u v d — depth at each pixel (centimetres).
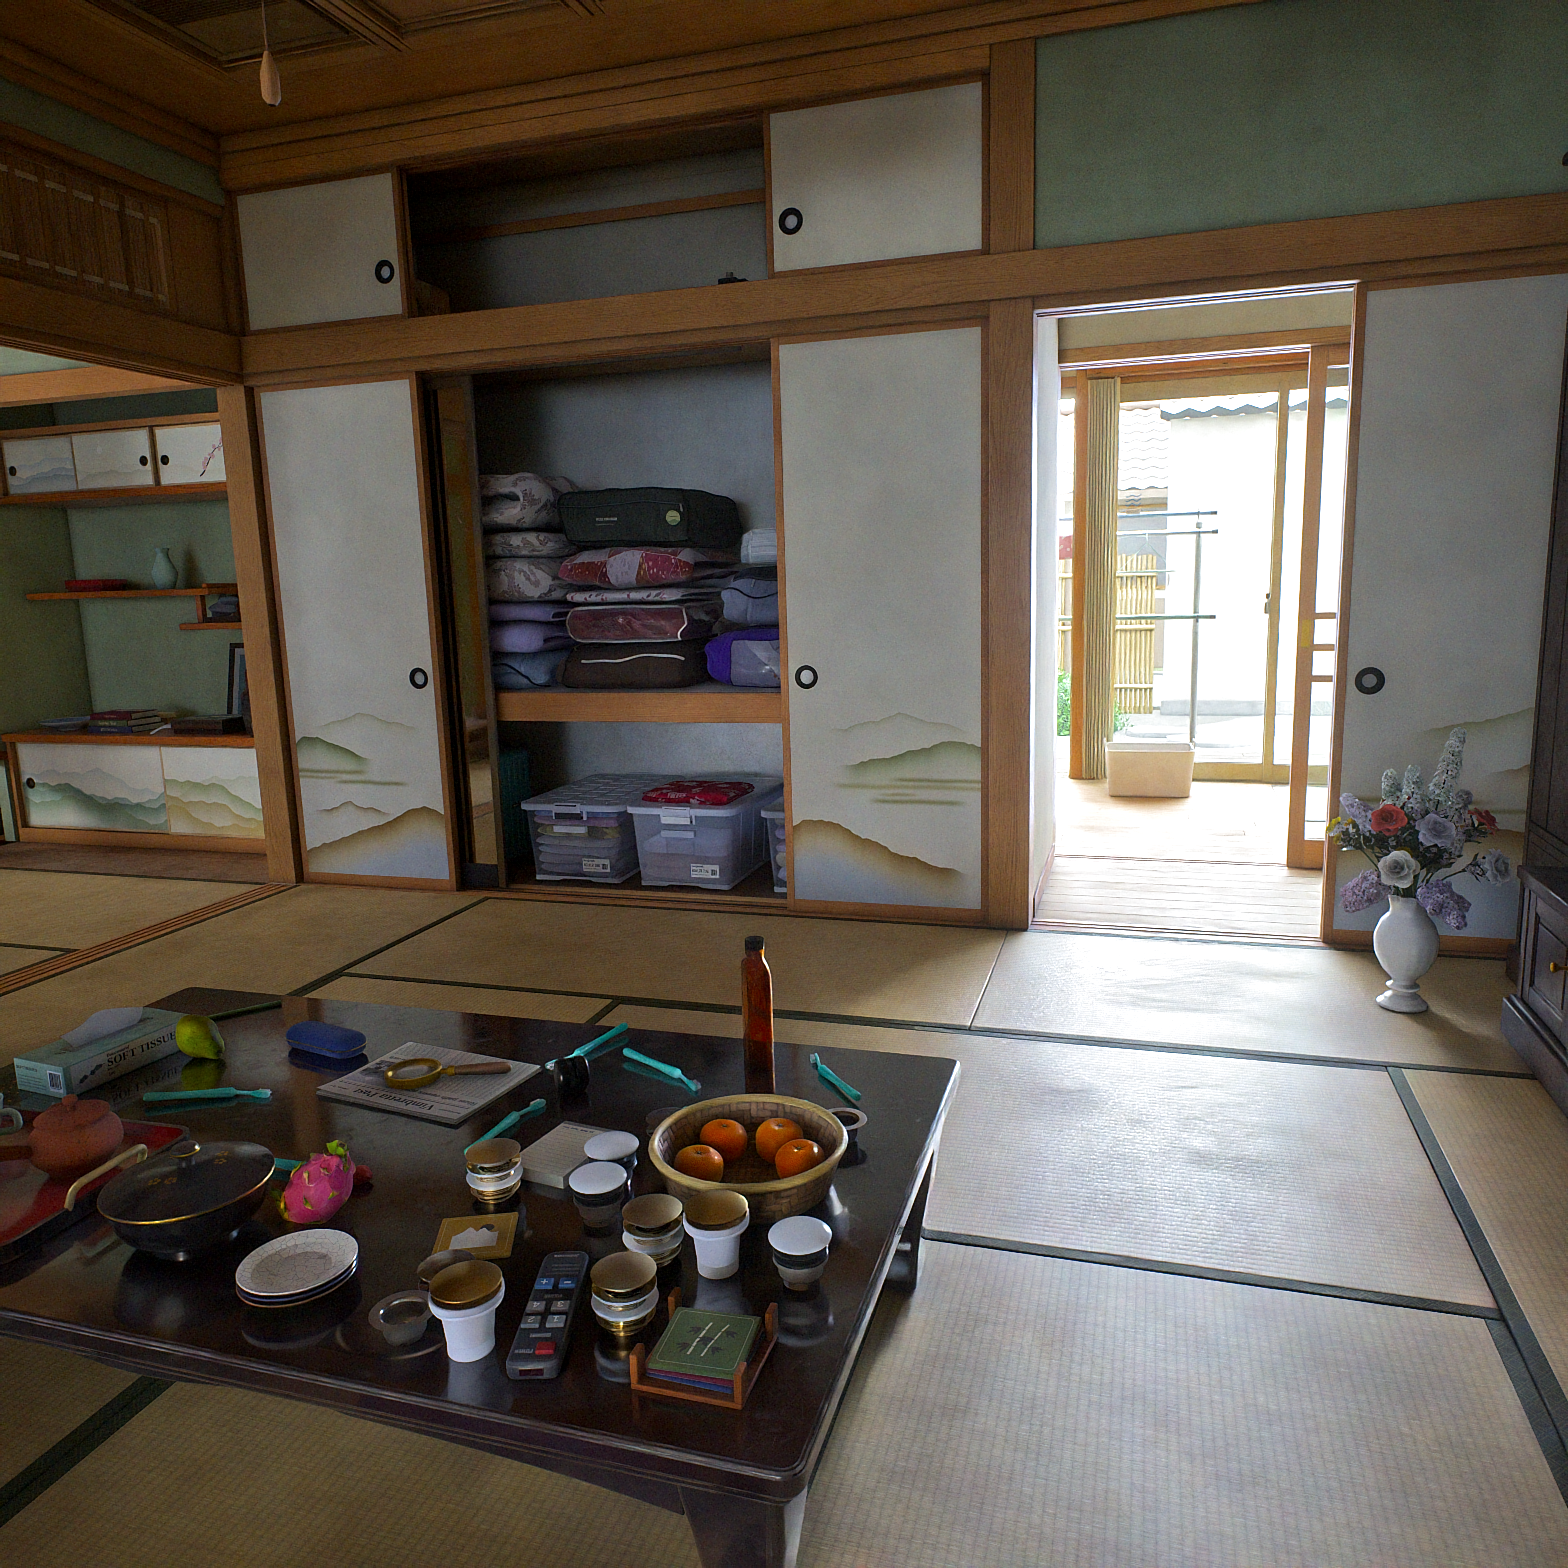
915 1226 184.8
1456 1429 152.0
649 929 382.9
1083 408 604.7
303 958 362.8
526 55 350.0
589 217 469.5
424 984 335.6
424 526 415.3
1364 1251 192.0
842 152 351.2
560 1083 178.1
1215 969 329.2
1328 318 400.4
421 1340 122.1
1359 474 325.2
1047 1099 250.8
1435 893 279.1
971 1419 156.3
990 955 346.9
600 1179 141.5
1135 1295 182.0
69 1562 137.2
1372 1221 200.7
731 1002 314.2
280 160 401.5
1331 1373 163.2
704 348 380.4
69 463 527.2
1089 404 595.3
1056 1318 177.0
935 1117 169.3
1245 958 337.7
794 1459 104.1
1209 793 587.8
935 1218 205.5
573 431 489.0
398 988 332.8
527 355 388.0
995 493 350.5
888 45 336.9
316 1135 169.1
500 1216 144.6
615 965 347.6
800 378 366.7
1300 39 308.4
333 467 422.3
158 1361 123.2
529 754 471.5
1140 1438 152.0
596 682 425.6
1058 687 1164.1
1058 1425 154.7
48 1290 132.9
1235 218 320.1
